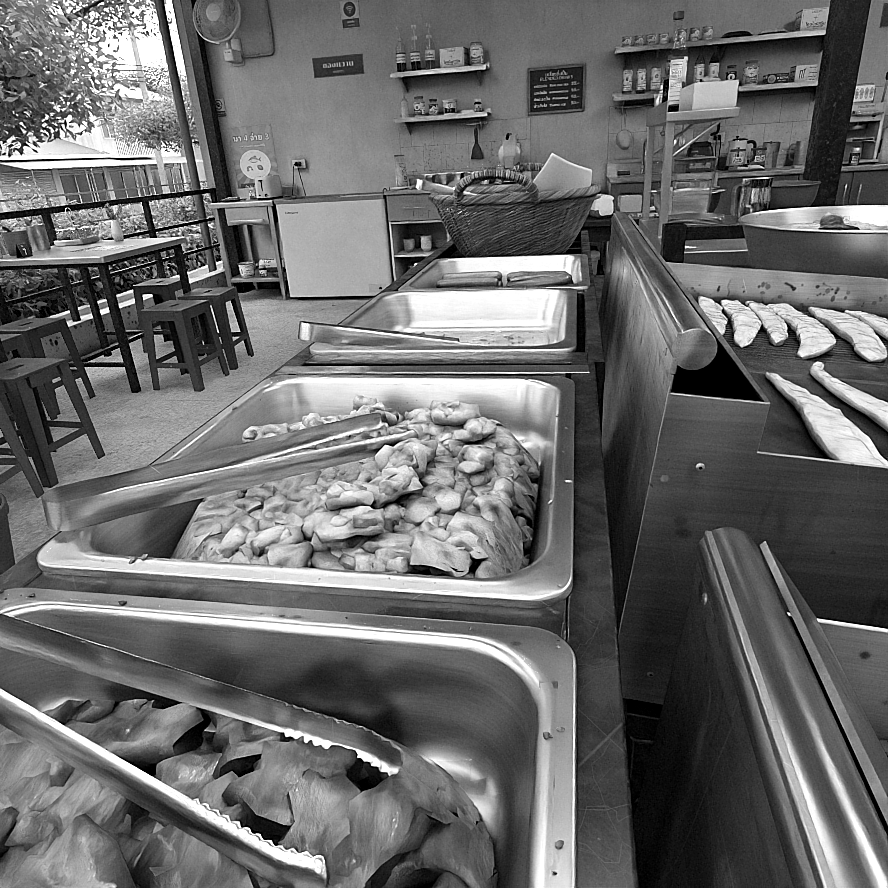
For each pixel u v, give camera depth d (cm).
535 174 552.5
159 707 33.2
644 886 34.1
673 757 31.4
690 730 29.1
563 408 55.8
